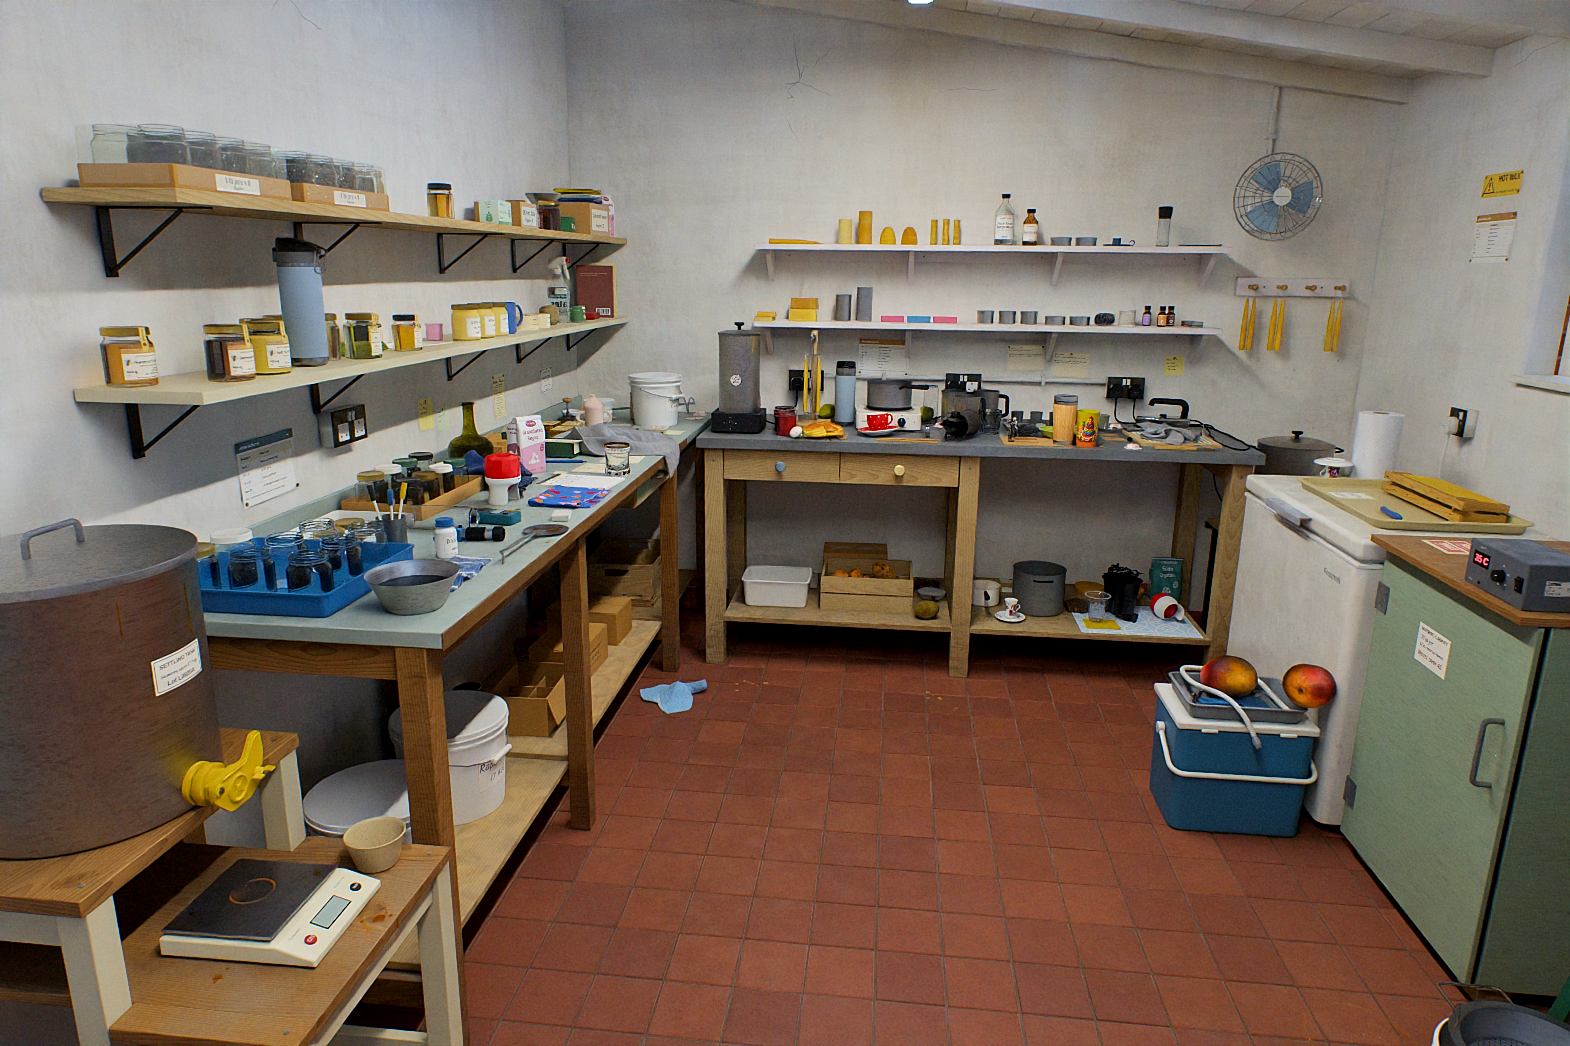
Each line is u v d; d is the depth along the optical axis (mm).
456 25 2995
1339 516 2744
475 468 2730
